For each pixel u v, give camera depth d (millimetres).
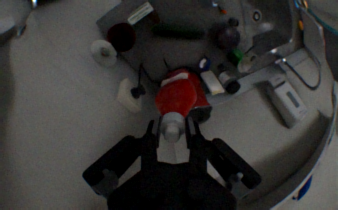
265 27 542
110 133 255
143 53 445
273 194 220
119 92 344
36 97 116
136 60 461
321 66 284
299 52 474
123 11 315
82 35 268
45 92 136
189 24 384
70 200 97
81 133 184
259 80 562
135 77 516
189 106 175
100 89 281
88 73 257
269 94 475
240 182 69
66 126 159
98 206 134
